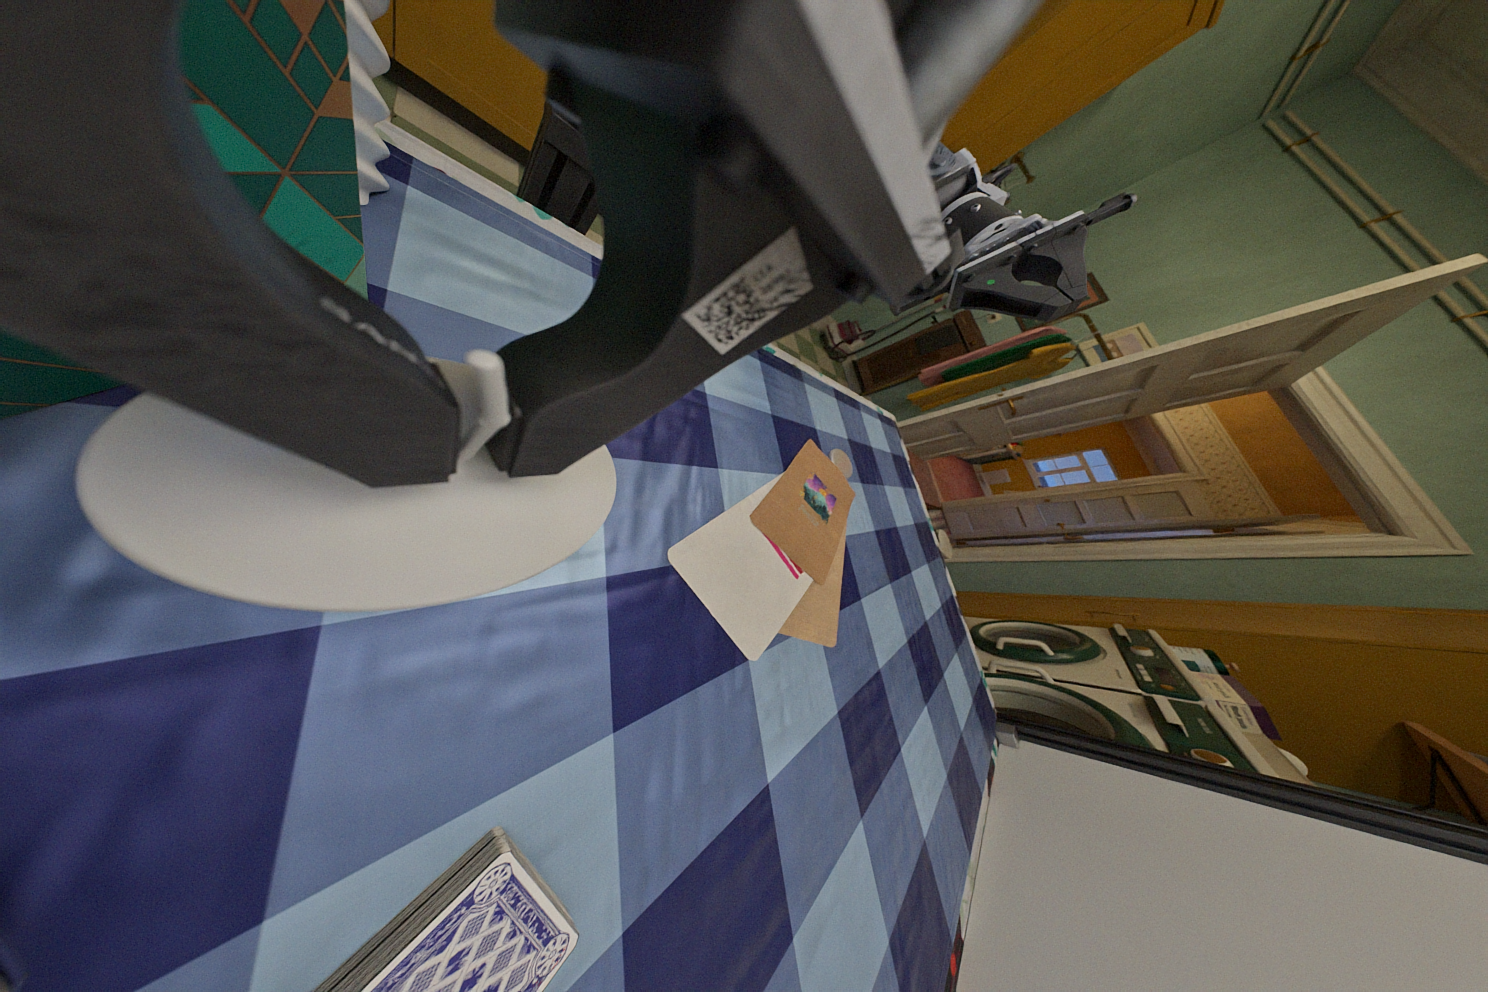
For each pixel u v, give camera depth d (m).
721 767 0.187
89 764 0.077
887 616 0.399
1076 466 7.109
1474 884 0.298
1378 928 0.277
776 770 0.213
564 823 0.132
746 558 0.255
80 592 0.082
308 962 0.088
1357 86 1.503
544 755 0.135
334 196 0.091
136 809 0.079
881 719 0.318
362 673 0.109
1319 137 1.557
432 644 0.123
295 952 0.087
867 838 0.251
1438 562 1.305
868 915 0.228
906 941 0.245
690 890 0.156
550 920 0.110
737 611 0.230
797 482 0.344
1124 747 0.478
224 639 0.094
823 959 0.193
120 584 0.086
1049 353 1.787
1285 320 1.033
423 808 0.109
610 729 0.154
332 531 0.052
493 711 0.128
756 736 0.210
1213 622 1.294
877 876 0.246
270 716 0.095
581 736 0.146
